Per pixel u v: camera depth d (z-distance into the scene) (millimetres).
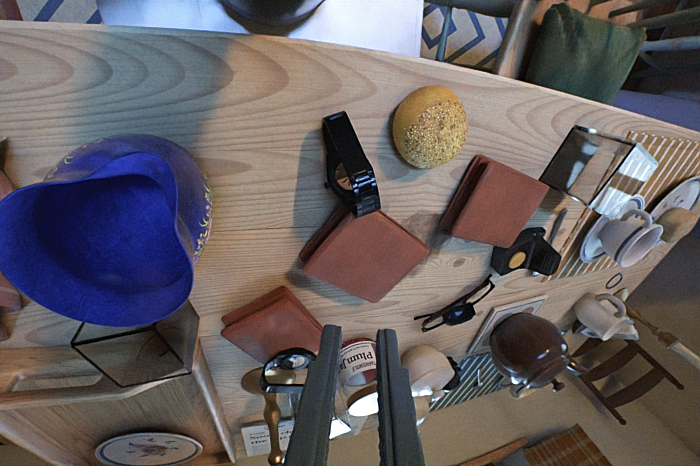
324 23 301
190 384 377
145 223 219
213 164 223
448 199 312
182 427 448
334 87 213
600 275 565
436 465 978
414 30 328
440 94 214
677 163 399
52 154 182
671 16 462
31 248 124
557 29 447
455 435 1080
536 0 464
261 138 222
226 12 270
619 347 1356
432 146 228
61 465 389
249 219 262
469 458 1005
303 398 114
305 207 271
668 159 385
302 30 300
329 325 167
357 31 315
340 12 298
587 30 452
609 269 561
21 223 115
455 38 870
